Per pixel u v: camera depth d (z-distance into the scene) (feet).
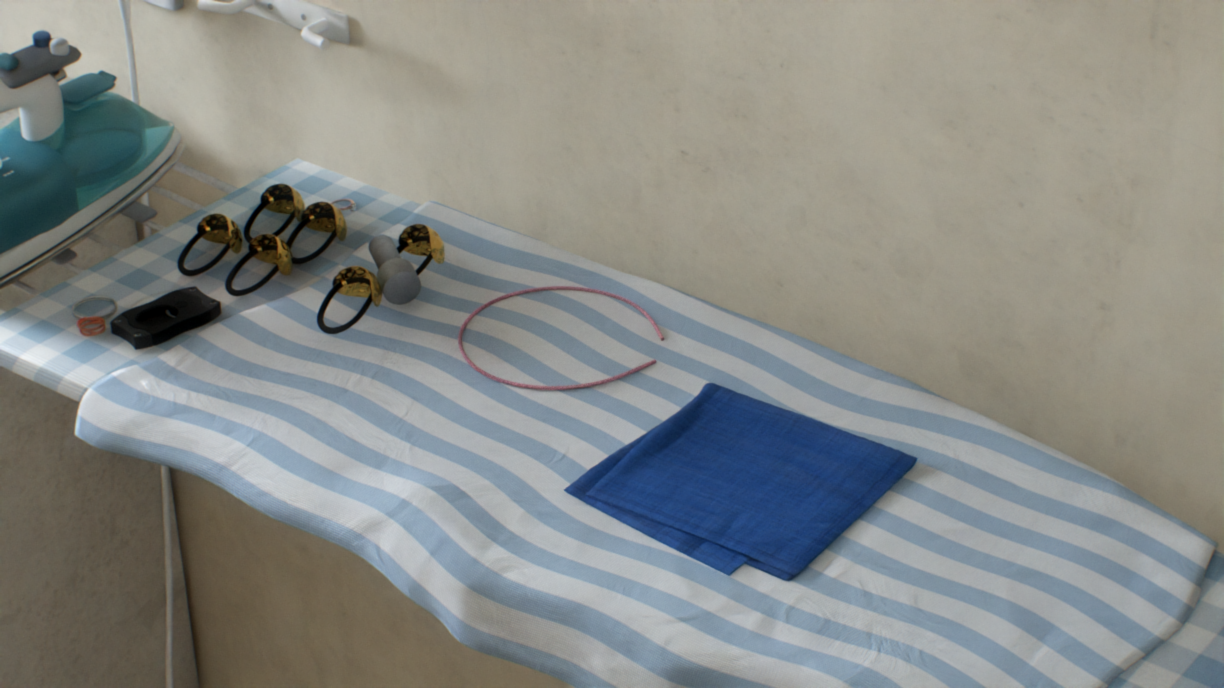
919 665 4.851
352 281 6.068
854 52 5.697
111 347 6.012
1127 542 5.219
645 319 6.067
